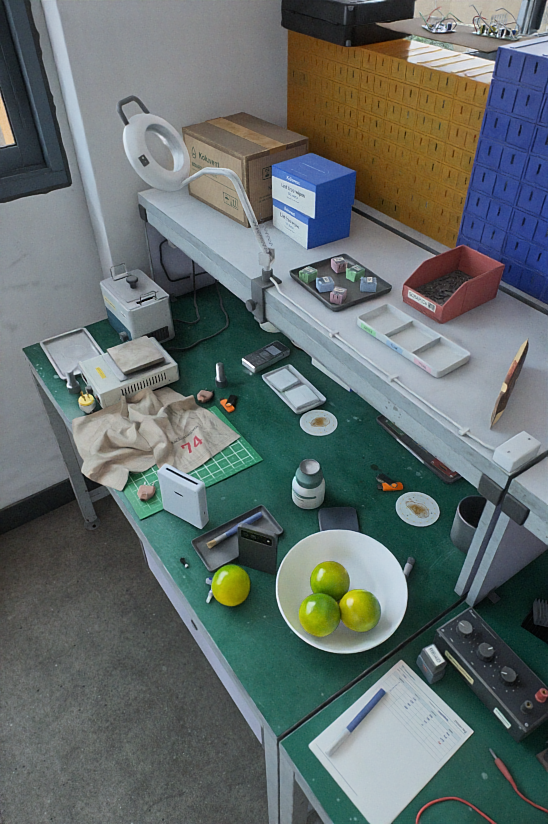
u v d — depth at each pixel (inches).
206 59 60.95
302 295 48.42
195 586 44.25
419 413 38.73
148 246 67.19
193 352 65.10
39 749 65.24
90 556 83.18
